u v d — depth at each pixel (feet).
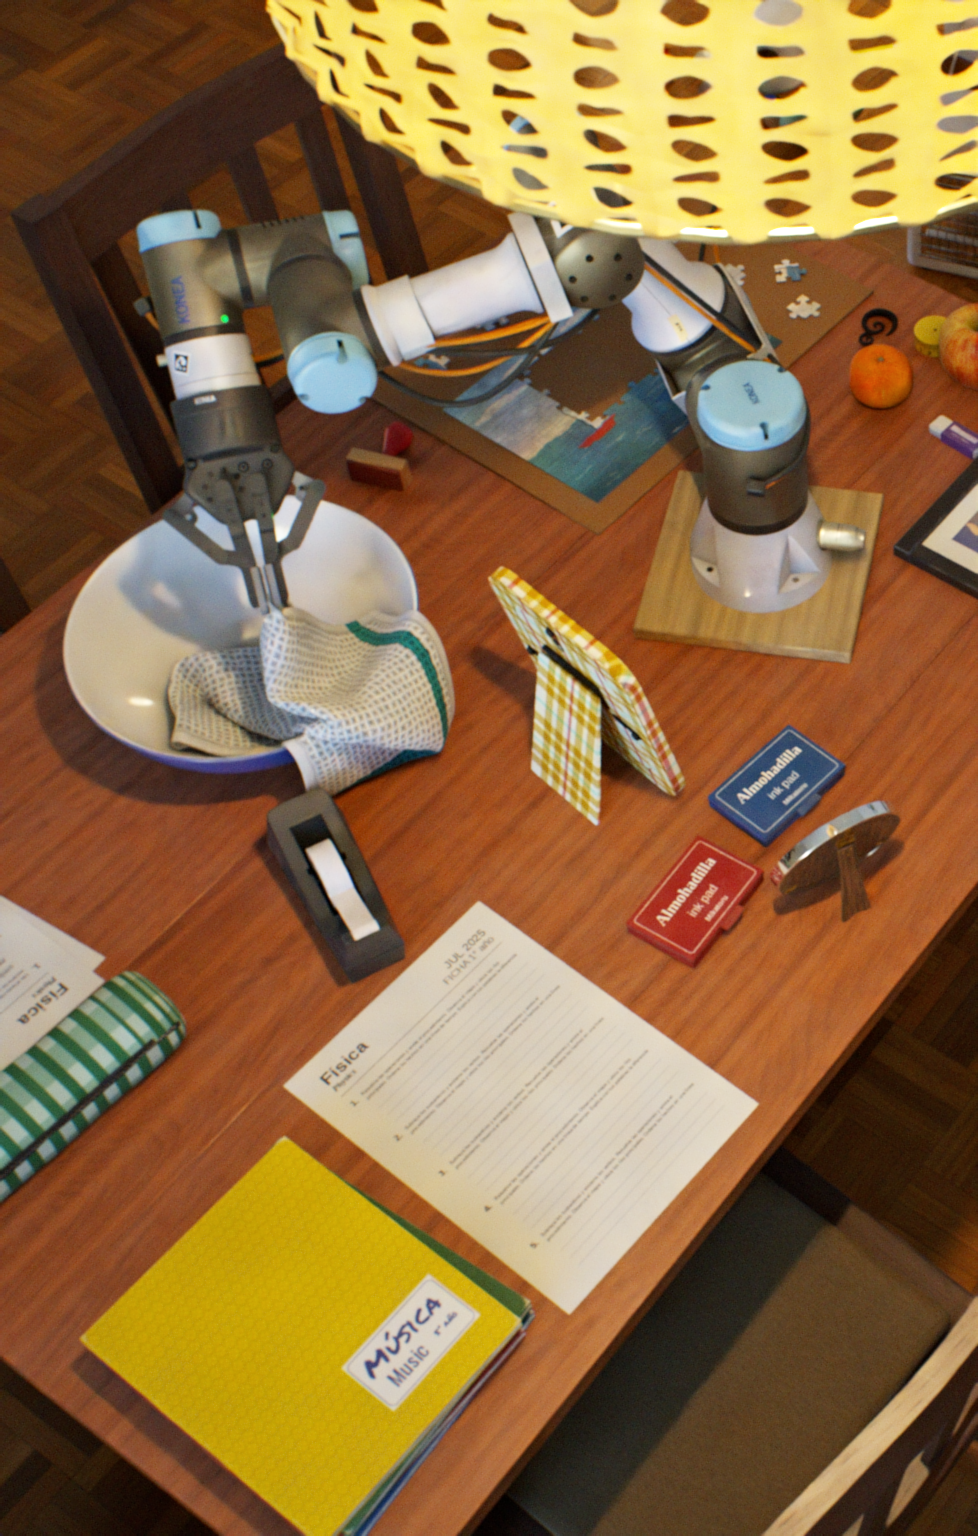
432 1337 4.924
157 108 11.637
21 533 9.777
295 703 5.633
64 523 9.822
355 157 7.561
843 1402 5.889
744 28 2.237
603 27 2.236
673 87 11.895
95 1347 4.883
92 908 5.717
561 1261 5.167
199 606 6.207
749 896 5.789
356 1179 5.277
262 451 5.554
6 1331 5.019
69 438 10.143
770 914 5.776
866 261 7.369
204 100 6.937
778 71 2.272
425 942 5.688
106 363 6.967
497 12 2.255
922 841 5.935
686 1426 5.835
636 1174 5.309
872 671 6.289
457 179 2.478
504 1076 5.458
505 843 5.885
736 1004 5.607
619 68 2.266
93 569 6.425
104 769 5.989
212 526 6.209
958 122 10.364
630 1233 5.216
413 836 5.889
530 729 6.121
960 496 6.660
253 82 7.050
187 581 6.206
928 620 6.413
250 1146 5.321
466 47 2.293
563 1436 5.807
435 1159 5.315
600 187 5.466
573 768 5.865
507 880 5.813
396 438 6.684
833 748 6.116
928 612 6.432
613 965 5.665
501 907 5.761
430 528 6.568
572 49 2.262
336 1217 5.091
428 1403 4.832
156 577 6.160
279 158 11.419
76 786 5.951
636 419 6.849
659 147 2.346
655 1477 5.750
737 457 5.930
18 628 6.280
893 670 6.294
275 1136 5.339
